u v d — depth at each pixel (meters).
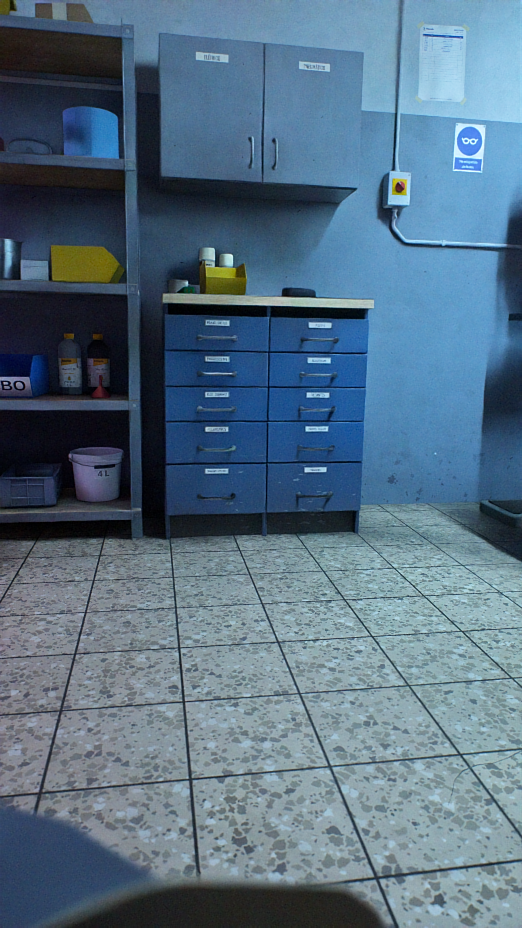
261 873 0.925
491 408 3.117
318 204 2.811
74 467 2.568
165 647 1.608
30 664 1.511
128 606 1.854
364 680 1.465
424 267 2.938
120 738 1.235
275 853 0.962
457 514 2.946
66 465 2.837
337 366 2.460
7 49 2.310
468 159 2.880
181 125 2.424
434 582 2.087
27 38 2.223
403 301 2.951
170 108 2.408
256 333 2.387
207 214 2.744
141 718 1.302
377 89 2.764
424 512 2.974
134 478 2.463
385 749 1.215
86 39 2.223
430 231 2.913
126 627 1.717
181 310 2.767
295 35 2.673
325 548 2.418
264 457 2.478
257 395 2.430
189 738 1.238
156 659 1.546
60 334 2.735
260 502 2.507
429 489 3.141
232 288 2.397
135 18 2.566
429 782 1.125
